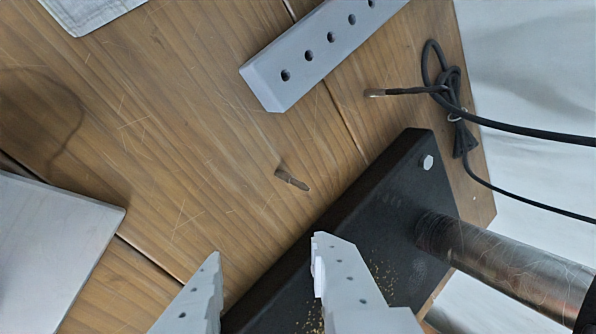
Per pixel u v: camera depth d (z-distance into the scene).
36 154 0.143
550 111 0.308
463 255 0.232
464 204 0.389
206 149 0.187
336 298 0.071
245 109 0.195
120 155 0.162
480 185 0.402
